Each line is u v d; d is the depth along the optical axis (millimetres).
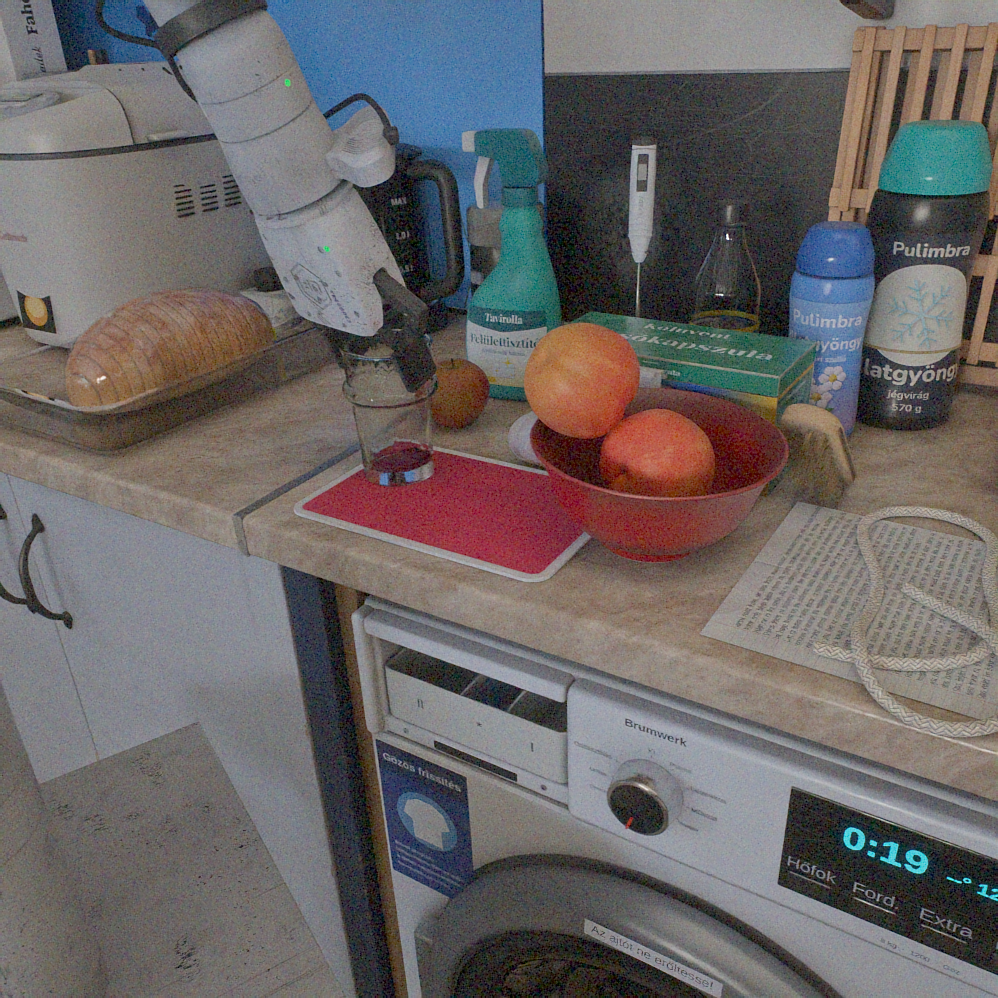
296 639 827
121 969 551
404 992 1038
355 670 830
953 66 837
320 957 552
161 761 708
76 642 1061
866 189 909
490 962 808
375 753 843
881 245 808
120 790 683
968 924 566
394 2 1146
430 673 854
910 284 803
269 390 1029
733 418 707
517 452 809
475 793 789
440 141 1194
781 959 688
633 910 696
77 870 618
